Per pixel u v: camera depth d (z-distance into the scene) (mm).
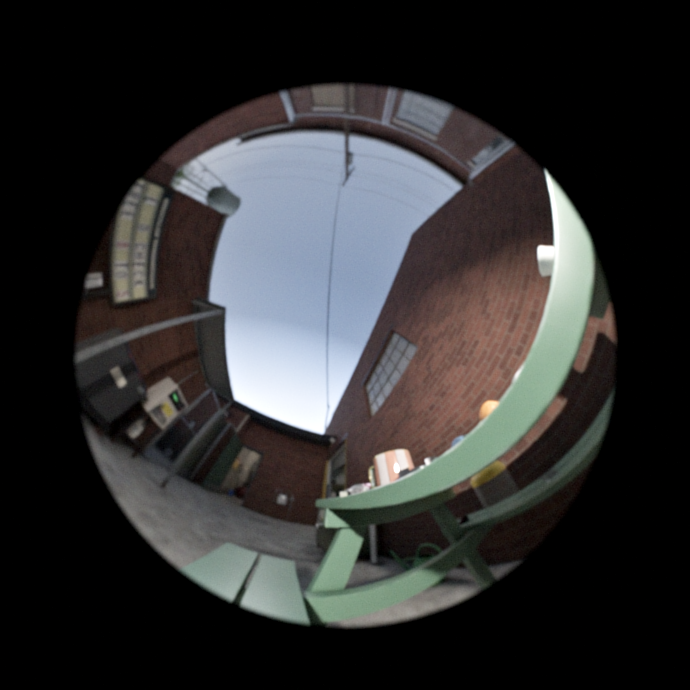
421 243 2181
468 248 835
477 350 751
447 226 1186
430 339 1458
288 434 4326
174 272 512
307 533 969
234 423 3282
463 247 917
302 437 4351
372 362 3412
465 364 853
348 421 3516
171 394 699
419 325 1791
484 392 593
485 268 649
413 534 345
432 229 1692
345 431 3408
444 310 1284
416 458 940
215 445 1917
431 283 1651
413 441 1106
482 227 529
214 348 1387
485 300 694
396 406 1709
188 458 981
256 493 1920
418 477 87
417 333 1794
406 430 1296
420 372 1475
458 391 846
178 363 974
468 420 642
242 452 3338
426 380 1319
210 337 1316
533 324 262
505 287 466
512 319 432
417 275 2182
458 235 969
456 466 59
